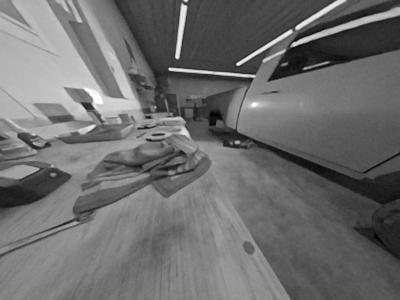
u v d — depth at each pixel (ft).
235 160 5.477
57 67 1.707
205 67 15.449
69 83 1.859
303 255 1.998
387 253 2.025
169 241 0.362
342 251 2.053
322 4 5.806
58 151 1.078
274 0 5.586
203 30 7.812
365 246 2.126
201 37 8.607
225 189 3.576
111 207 0.484
